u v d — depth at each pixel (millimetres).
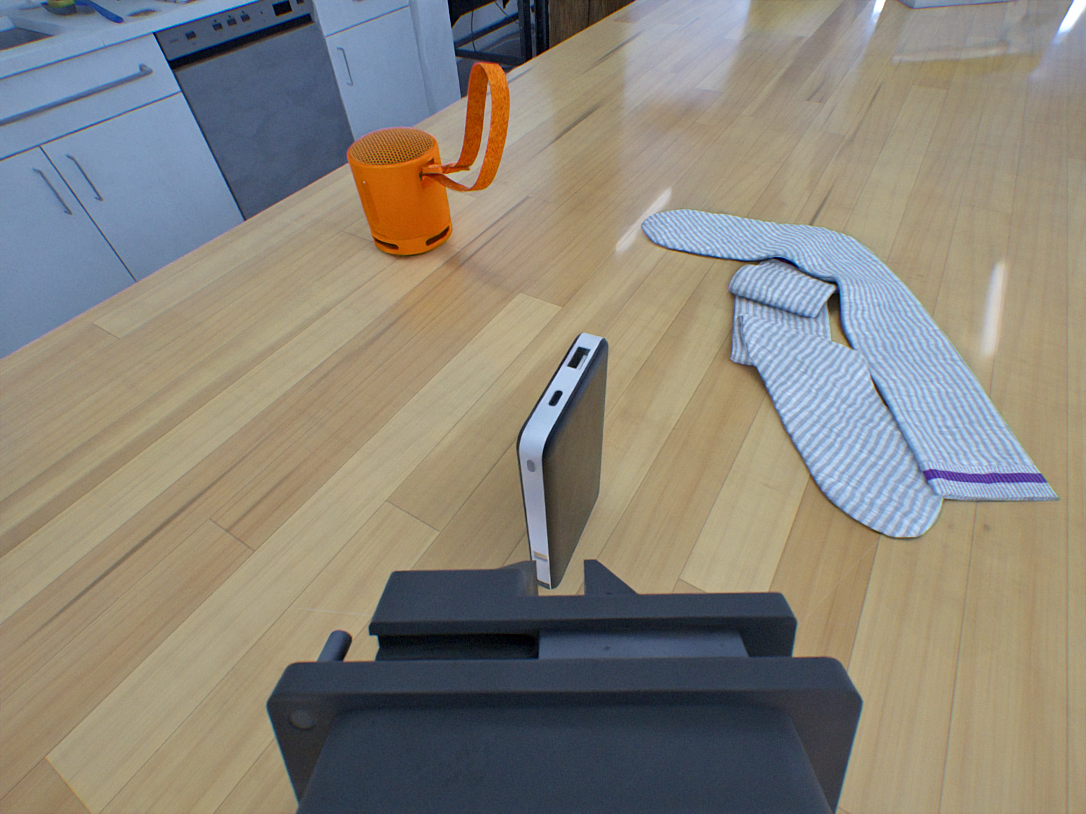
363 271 491
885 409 351
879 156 592
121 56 1610
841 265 449
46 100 1506
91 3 1623
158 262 1904
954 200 525
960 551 291
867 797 223
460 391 386
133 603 293
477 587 122
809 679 96
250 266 505
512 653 117
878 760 231
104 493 342
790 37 875
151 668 270
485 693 97
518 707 98
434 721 96
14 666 274
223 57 1843
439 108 2722
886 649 260
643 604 114
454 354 412
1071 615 267
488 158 387
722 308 434
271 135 2081
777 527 305
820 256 456
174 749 246
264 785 235
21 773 243
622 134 660
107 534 322
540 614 113
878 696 247
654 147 632
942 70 750
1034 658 255
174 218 1896
